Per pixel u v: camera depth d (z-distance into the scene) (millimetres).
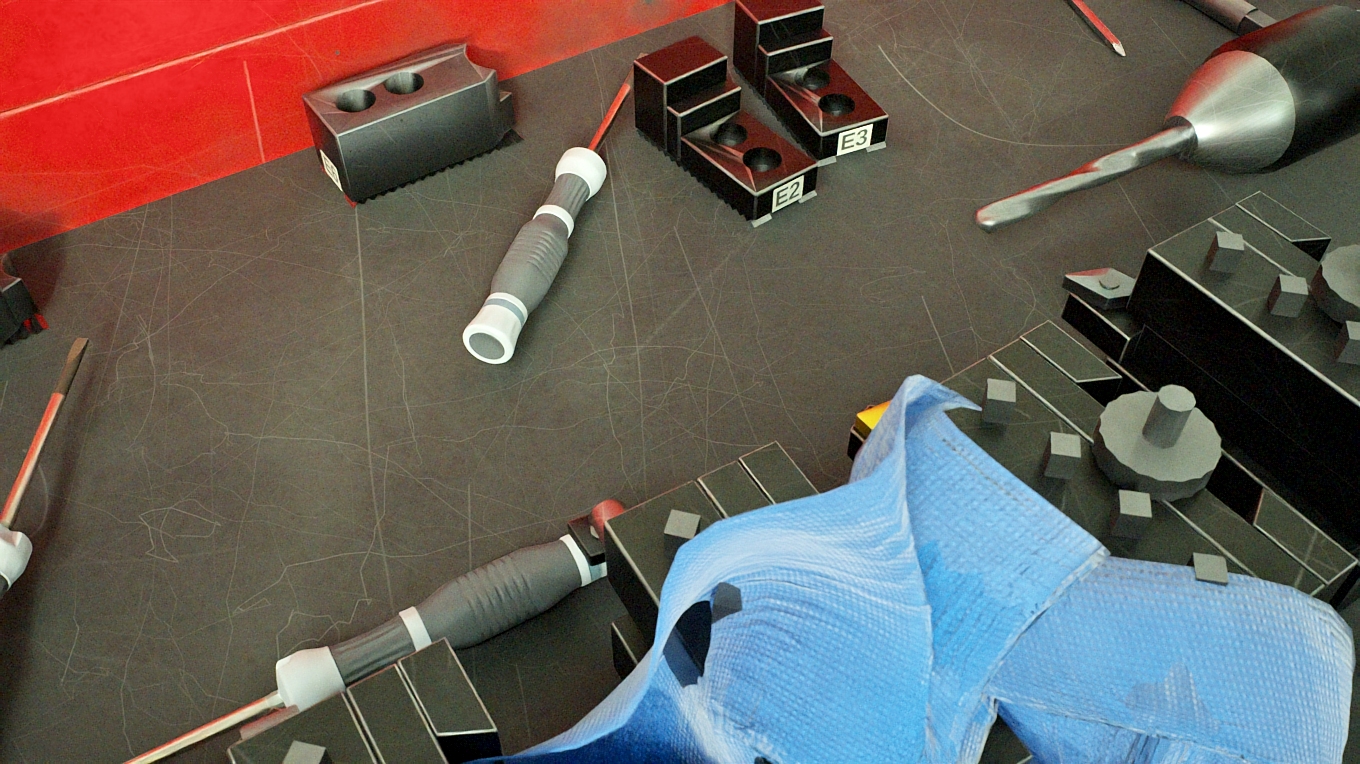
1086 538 216
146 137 428
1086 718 232
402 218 438
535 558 318
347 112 427
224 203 443
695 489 275
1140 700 234
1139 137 470
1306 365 301
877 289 413
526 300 391
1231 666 241
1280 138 424
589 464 362
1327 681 249
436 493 354
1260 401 318
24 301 395
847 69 501
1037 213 439
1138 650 241
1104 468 277
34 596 331
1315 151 442
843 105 468
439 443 367
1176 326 332
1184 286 324
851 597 224
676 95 446
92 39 396
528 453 364
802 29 477
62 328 400
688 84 446
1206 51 510
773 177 430
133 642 321
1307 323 311
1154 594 248
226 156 450
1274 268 325
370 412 375
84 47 397
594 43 511
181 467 361
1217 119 420
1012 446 283
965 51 510
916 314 404
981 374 299
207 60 422
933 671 213
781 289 413
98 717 307
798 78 478
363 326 401
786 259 423
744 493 274
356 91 437
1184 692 236
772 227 434
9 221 420
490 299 388
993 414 286
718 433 370
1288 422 313
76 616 327
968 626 214
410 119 432
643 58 449
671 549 261
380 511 350
